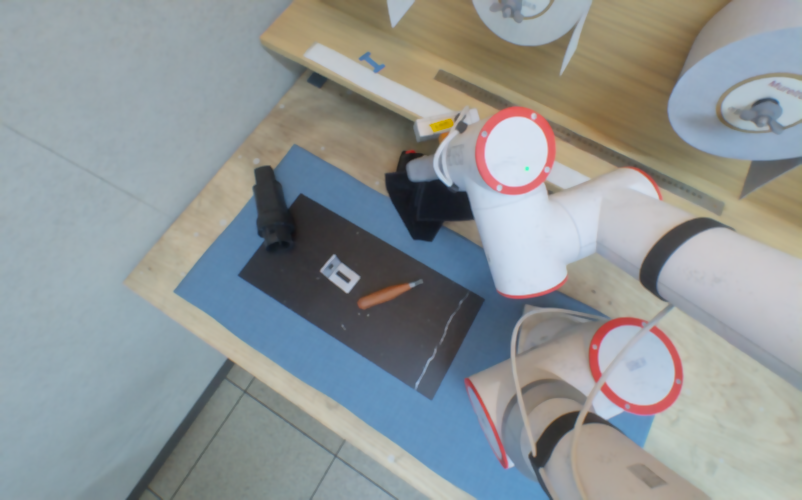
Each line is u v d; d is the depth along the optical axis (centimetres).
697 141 41.6
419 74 62.6
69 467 84.9
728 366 64.3
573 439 30.2
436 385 62.8
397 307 67.1
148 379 95.1
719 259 25.5
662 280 28.9
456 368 63.8
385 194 74.8
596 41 47.0
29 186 48.9
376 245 71.0
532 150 31.4
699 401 62.4
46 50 43.3
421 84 61.9
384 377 63.2
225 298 67.5
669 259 28.2
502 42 54.7
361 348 64.7
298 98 82.6
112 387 84.1
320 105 82.0
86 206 57.2
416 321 66.3
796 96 32.5
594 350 43.2
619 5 42.0
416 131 47.3
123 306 74.6
